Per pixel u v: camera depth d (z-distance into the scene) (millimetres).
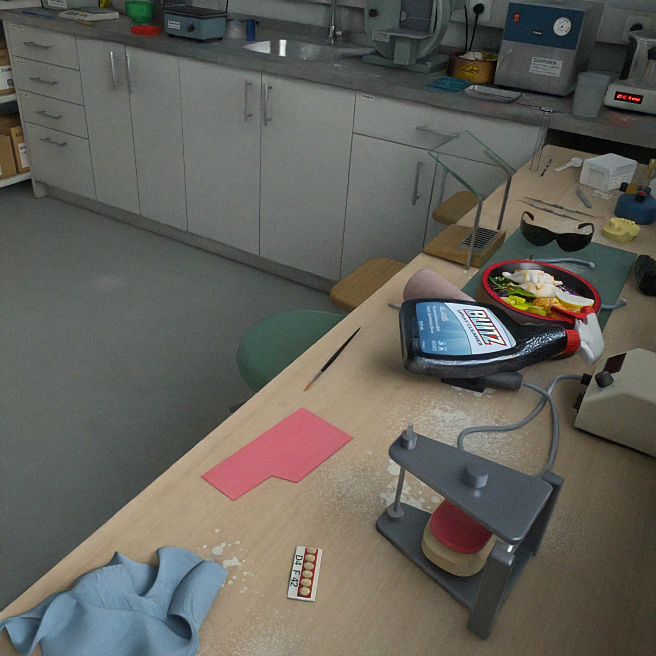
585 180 1662
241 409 834
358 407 853
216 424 2035
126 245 3048
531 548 661
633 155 2444
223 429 800
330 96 2314
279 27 2941
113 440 1945
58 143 3122
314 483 734
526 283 998
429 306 894
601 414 808
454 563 611
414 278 1022
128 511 683
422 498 724
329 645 572
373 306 1077
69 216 3282
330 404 854
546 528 648
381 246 2477
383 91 2183
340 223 2528
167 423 2024
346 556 653
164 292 2703
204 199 2840
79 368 2231
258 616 591
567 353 968
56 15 2936
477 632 585
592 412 813
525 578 644
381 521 683
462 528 623
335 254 2605
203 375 2243
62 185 3297
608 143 2470
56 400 2082
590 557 671
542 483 603
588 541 689
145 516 679
